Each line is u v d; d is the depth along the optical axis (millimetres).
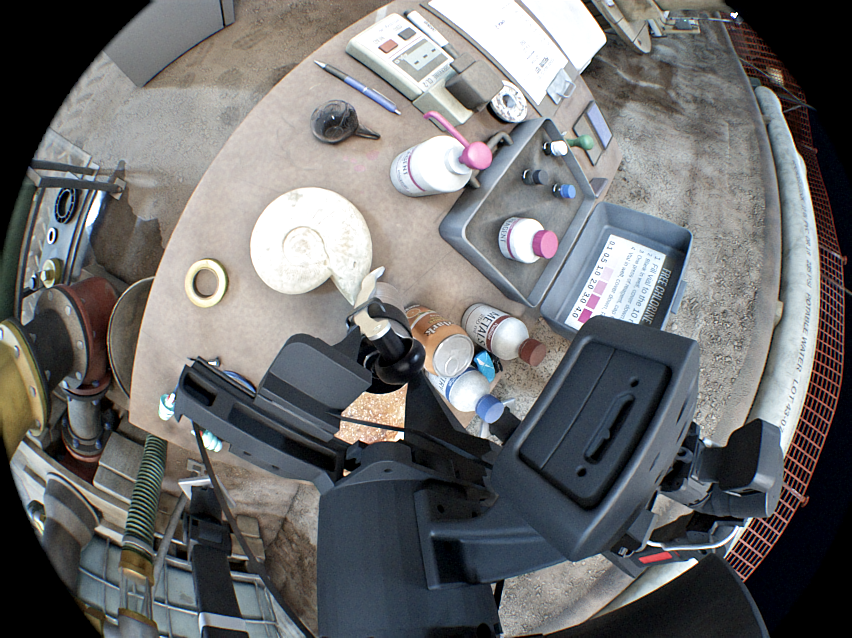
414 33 194
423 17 206
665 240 377
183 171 559
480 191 334
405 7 185
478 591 55
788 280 528
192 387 62
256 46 441
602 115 421
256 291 287
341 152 270
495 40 261
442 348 316
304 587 1263
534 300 453
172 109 398
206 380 63
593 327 51
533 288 464
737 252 611
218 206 223
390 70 219
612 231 468
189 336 254
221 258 249
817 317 468
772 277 467
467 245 345
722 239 671
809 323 387
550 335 1054
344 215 272
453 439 137
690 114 816
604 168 501
